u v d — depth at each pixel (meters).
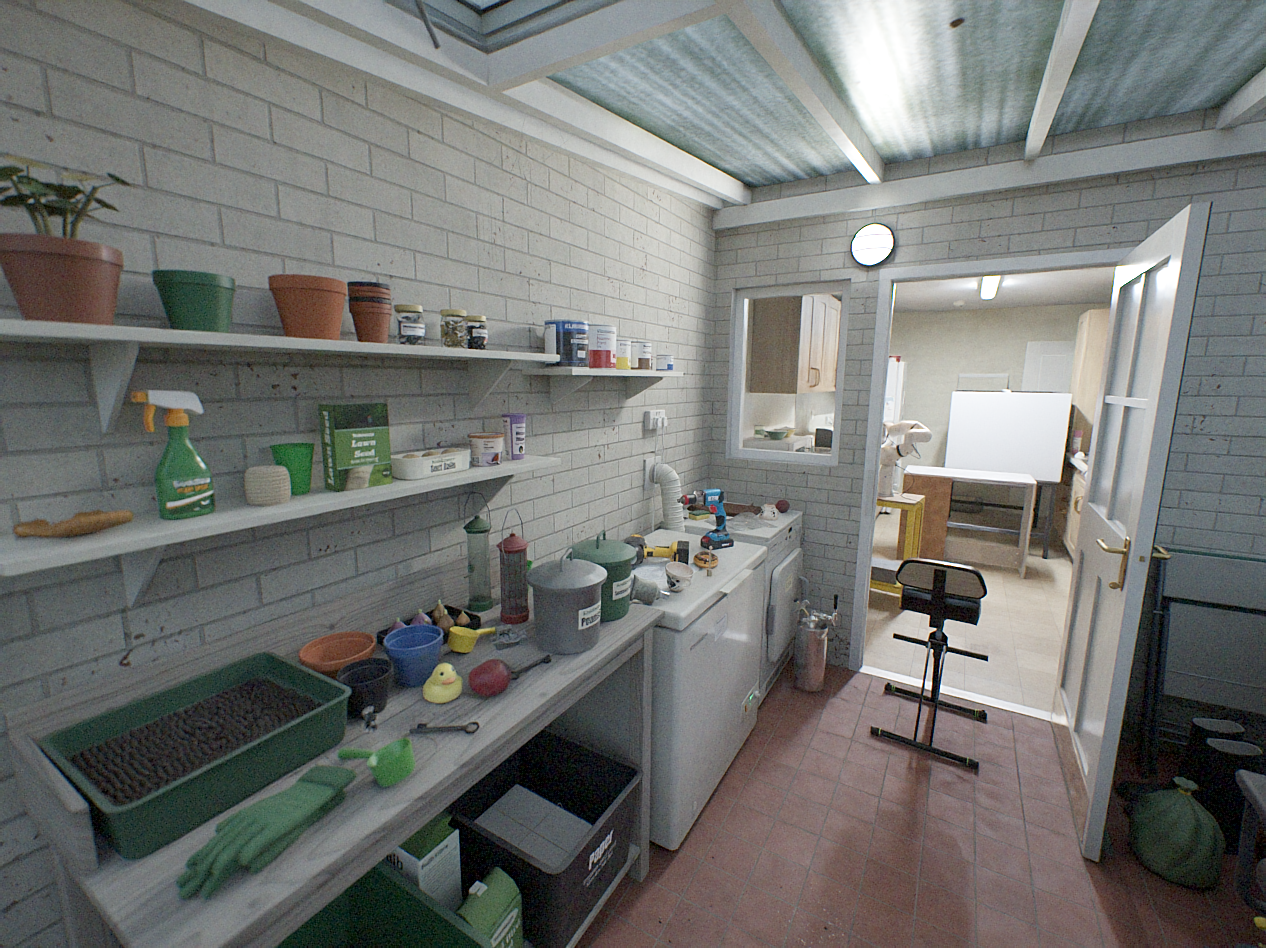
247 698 1.069
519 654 1.360
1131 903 1.671
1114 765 1.747
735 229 3.007
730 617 2.046
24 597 0.900
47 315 0.797
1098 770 1.770
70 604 0.948
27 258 0.770
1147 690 2.218
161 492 0.952
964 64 1.581
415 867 1.304
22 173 0.856
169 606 1.070
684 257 2.778
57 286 0.791
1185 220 1.513
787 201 2.806
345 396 1.333
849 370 2.805
